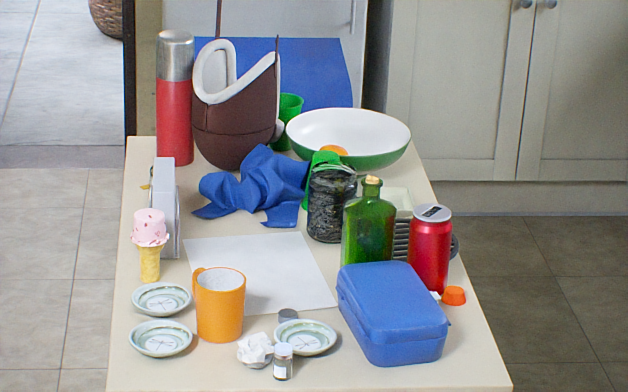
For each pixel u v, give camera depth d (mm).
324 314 2121
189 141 2608
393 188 2512
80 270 3748
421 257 2149
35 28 5676
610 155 4059
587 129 4014
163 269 2236
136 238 2150
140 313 2101
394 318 1971
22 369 3279
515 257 3927
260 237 2356
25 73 5172
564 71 3925
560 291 3749
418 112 3942
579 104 3976
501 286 3762
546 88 3935
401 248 2306
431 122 3960
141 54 4224
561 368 3381
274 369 1938
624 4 3850
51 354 3345
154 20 4180
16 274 3712
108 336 3434
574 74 3932
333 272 2250
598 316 3629
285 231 2383
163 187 2230
